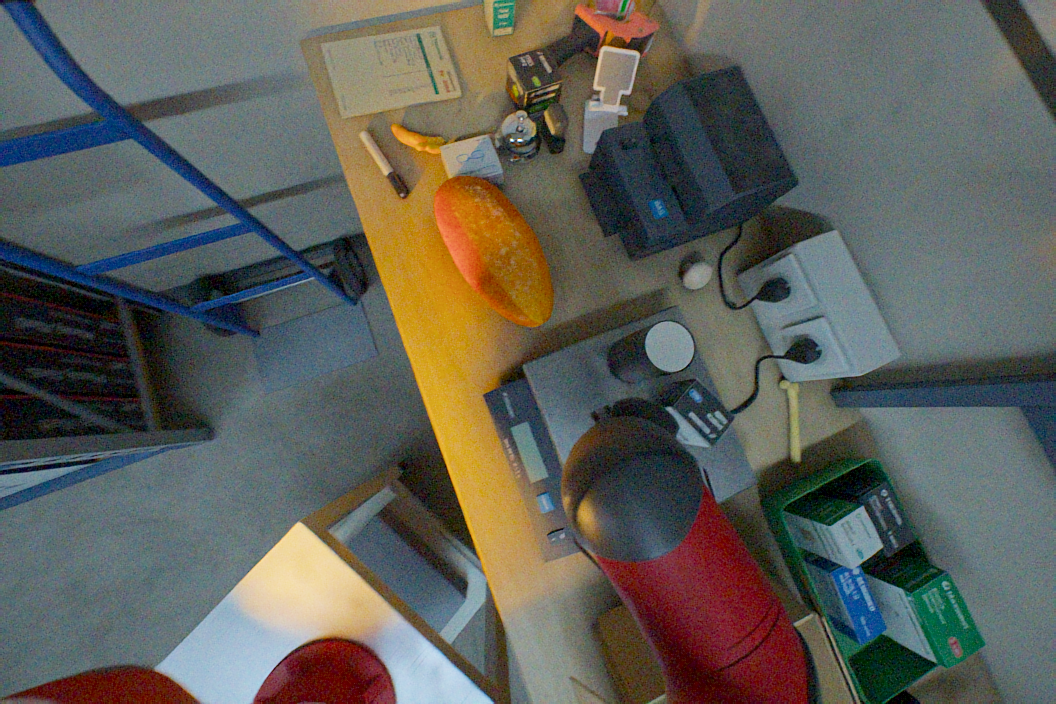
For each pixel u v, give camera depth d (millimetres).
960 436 588
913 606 567
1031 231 446
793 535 654
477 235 591
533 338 667
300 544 646
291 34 719
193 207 1020
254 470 1324
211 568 1258
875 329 586
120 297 1180
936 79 476
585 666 587
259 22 682
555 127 673
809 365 639
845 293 590
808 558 655
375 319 1468
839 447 706
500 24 744
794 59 624
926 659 610
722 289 725
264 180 1024
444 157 667
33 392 861
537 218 708
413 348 637
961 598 571
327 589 640
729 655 214
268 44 721
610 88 689
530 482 595
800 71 621
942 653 553
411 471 1389
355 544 1041
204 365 1362
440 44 740
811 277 591
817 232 689
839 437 709
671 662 229
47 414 915
